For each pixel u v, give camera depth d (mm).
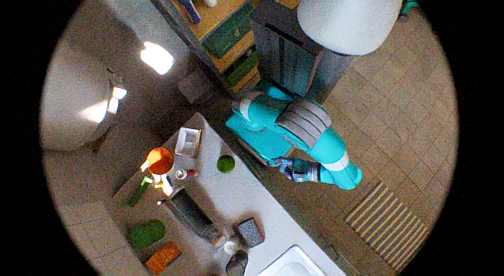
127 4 875
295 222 661
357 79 1610
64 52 502
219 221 708
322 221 1444
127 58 1116
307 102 330
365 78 1598
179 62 1471
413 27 1599
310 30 148
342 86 1622
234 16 1165
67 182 672
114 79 773
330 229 1421
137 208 778
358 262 1328
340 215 1428
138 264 670
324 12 130
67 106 527
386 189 1393
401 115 1483
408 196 1353
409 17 1624
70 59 526
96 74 638
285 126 331
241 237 683
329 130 347
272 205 686
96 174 856
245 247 673
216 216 714
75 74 542
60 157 721
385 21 122
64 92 506
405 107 1488
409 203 1340
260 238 643
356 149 1503
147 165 808
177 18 747
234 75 1529
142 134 1606
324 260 616
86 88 587
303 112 326
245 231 656
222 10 937
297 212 1218
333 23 130
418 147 1408
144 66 1259
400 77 1542
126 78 1219
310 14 141
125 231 738
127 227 764
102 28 869
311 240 638
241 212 701
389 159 1438
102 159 970
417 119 1450
